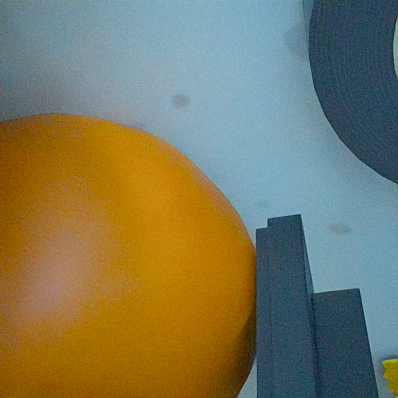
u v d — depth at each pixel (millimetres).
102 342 95
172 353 100
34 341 93
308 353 89
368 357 97
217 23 115
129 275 96
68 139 104
